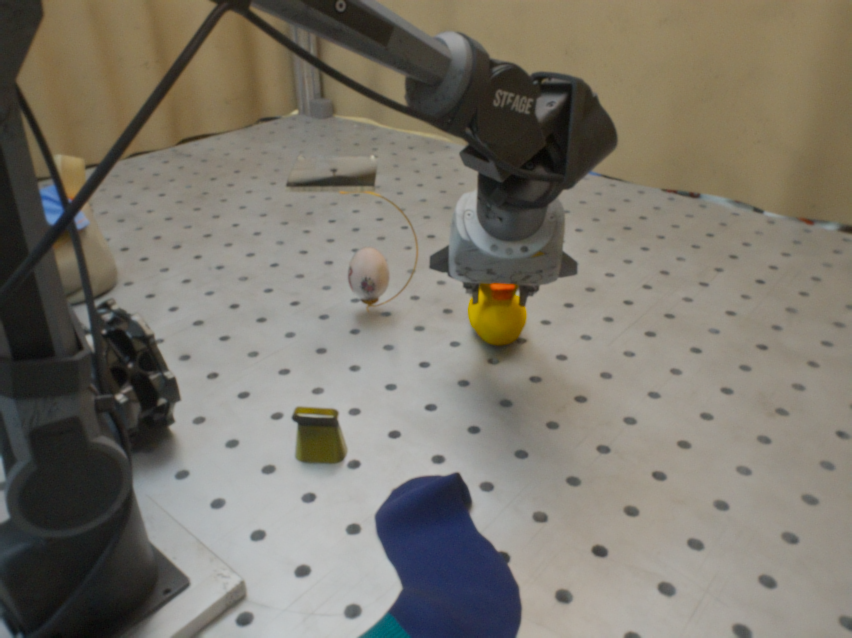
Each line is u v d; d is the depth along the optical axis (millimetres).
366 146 1388
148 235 1019
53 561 402
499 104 452
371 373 709
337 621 462
